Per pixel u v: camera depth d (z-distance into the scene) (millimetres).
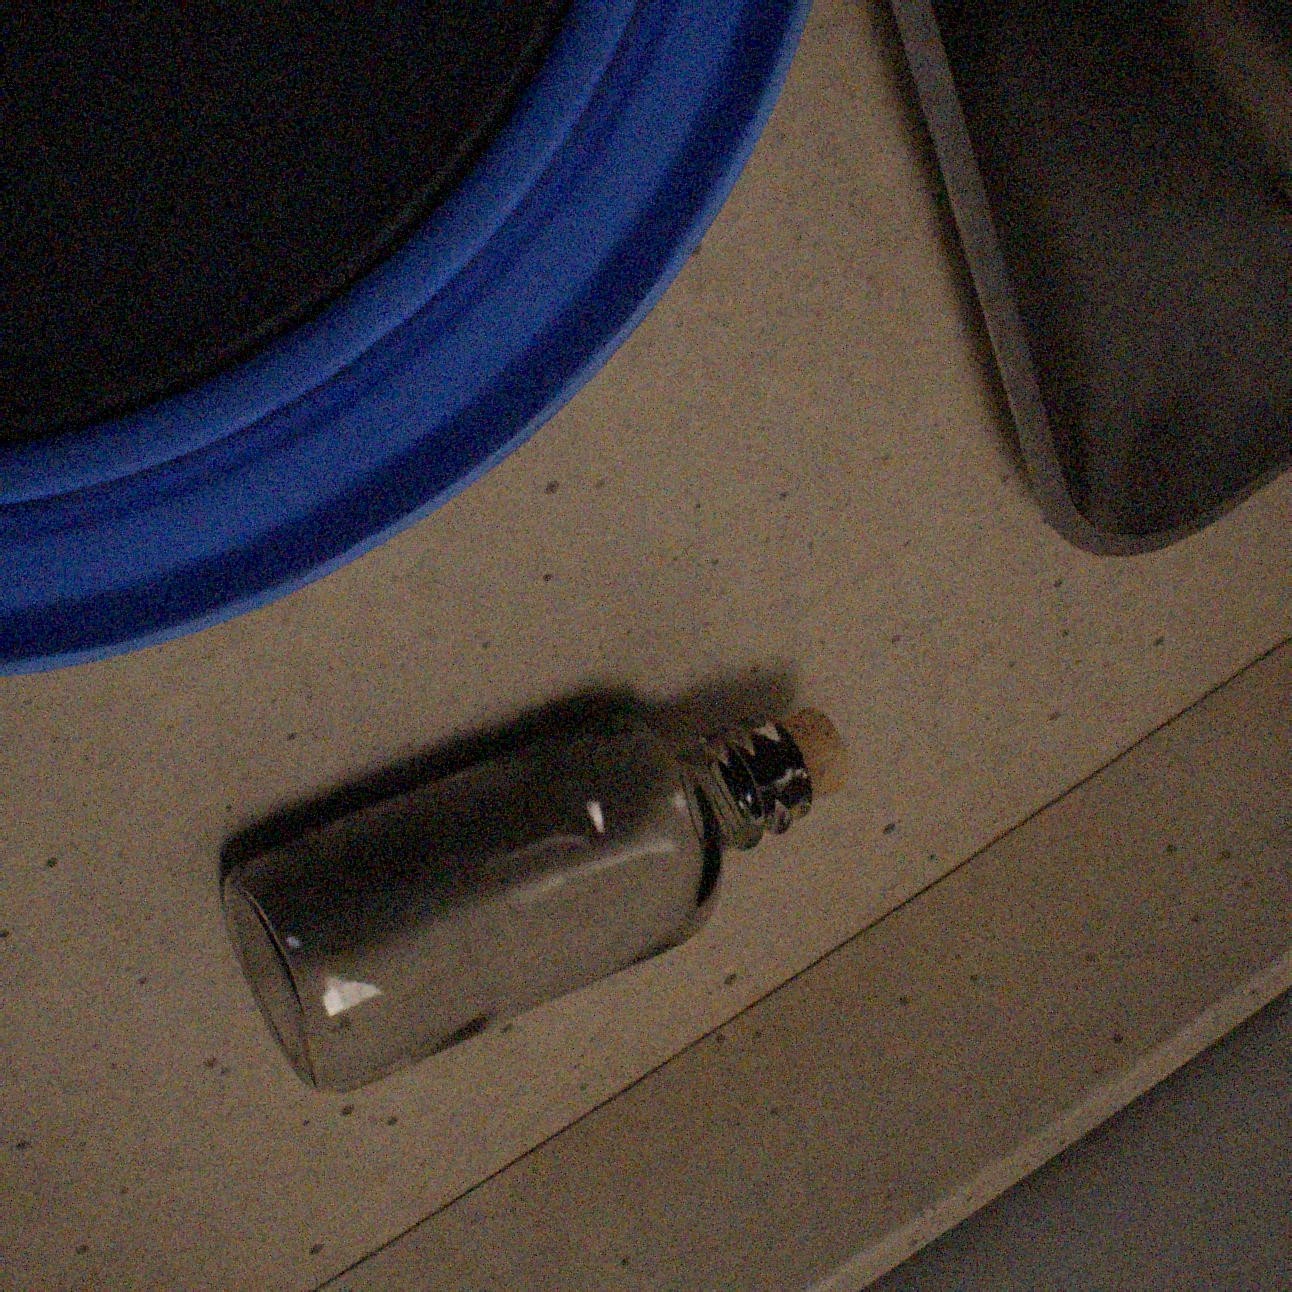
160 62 297
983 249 372
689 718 433
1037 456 409
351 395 334
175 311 323
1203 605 494
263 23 301
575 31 323
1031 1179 475
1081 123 392
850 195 377
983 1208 474
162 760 375
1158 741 510
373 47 313
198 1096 427
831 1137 473
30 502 321
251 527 327
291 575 320
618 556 399
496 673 401
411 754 402
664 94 323
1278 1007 484
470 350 332
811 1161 471
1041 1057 473
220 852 393
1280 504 487
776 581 423
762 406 395
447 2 315
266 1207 456
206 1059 422
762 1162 474
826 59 358
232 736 379
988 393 422
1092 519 429
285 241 326
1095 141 396
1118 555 438
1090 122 393
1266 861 486
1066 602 469
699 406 388
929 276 397
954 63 350
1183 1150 471
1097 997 478
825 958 499
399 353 335
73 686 357
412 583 380
